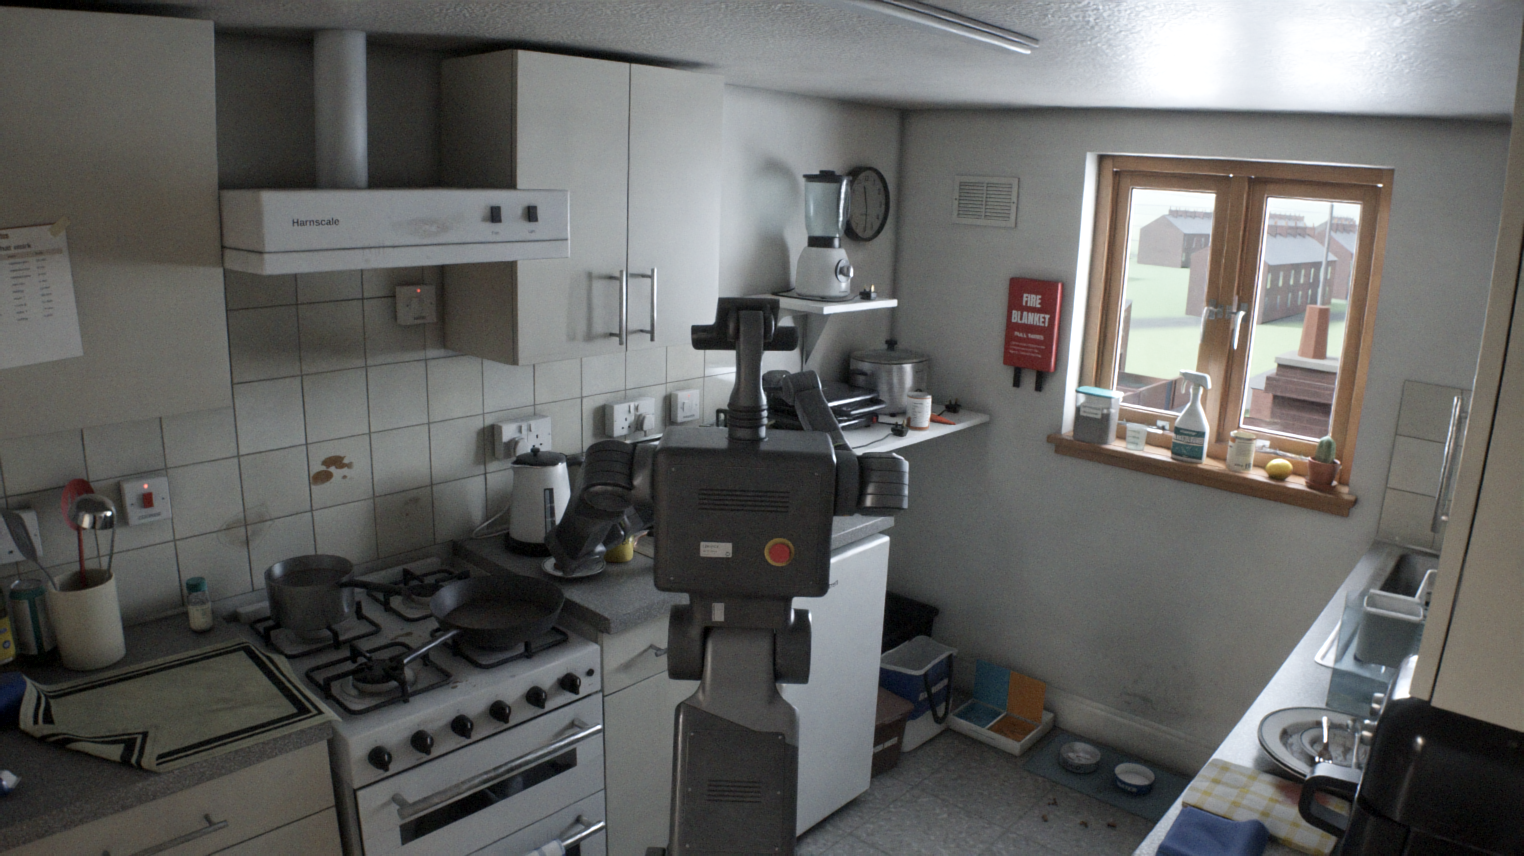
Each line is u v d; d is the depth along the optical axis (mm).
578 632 2087
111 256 1453
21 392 1386
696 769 1613
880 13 1400
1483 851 1016
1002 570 3447
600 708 2019
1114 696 3220
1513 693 713
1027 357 3216
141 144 1453
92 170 1406
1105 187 3085
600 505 1660
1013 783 3027
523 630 1877
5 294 1344
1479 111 2078
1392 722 1094
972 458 3462
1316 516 2704
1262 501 2805
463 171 2121
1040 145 3106
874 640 2774
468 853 1823
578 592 2124
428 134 2145
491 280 2106
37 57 1313
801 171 3092
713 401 2982
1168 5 1321
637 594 2127
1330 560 2692
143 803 1348
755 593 1615
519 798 1897
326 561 2036
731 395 1615
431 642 1753
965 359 3421
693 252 2401
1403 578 2488
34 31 1302
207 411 1890
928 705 3238
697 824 1590
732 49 2049
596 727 1940
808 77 2532
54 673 1620
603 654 2042
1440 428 2441
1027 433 3303
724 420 2724
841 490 1626
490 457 2427
